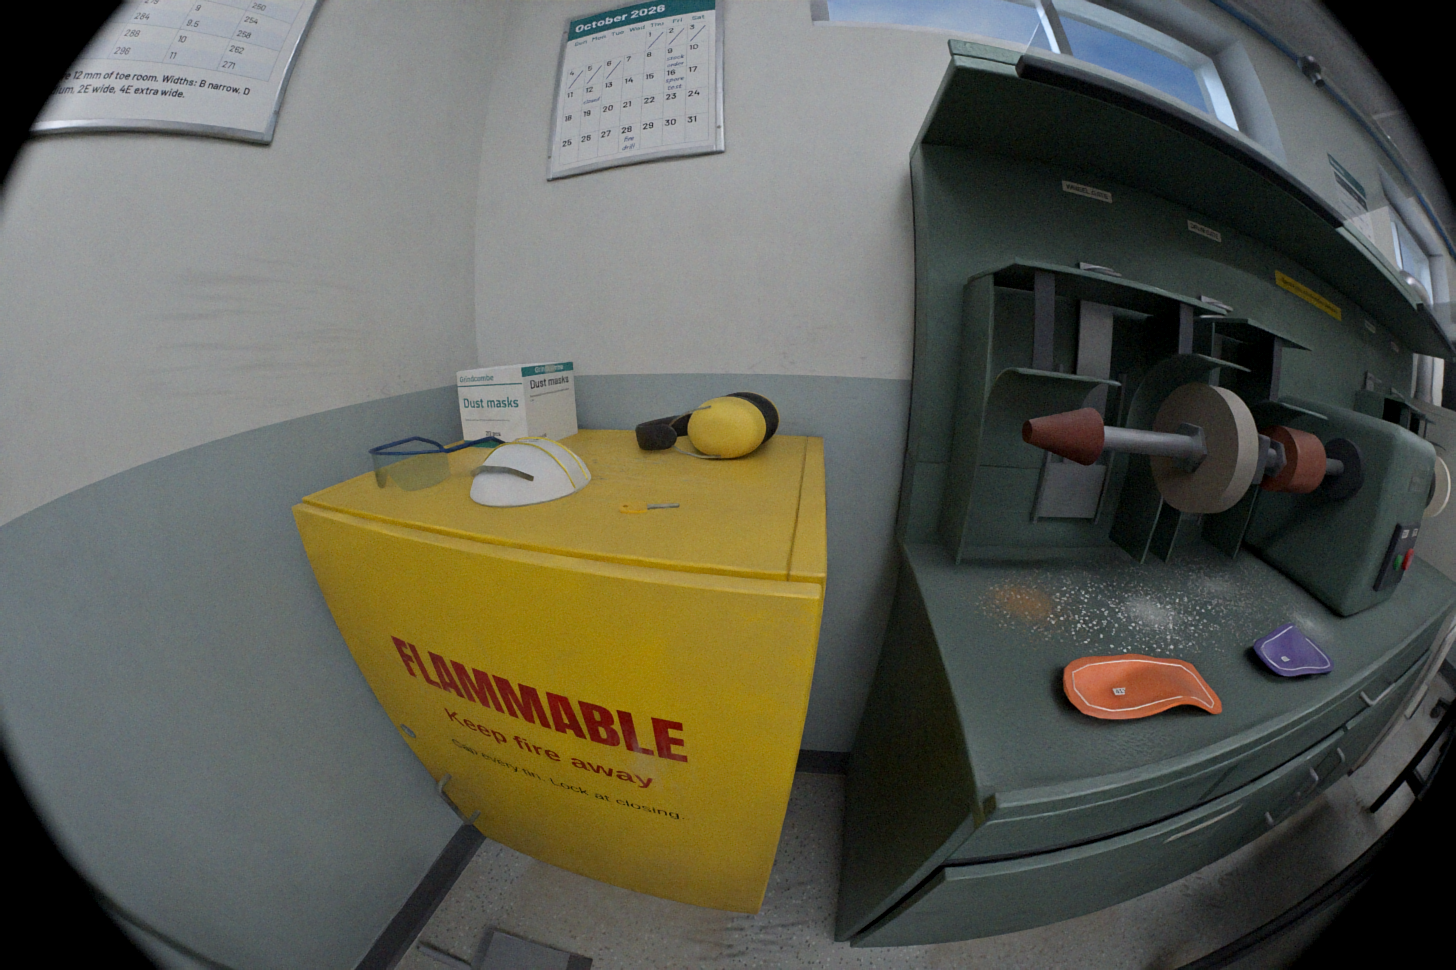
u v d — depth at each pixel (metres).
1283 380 0.358
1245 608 0.305
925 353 0.533
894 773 0.487
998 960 0.314
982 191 0.442
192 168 0.150
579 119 0.586
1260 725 0.133
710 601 0.268
